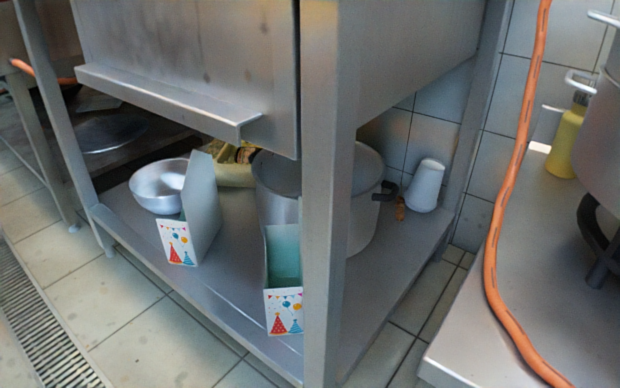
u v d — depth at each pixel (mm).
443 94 943
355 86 299
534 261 493
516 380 348
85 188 939
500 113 873
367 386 756
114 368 777
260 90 334
